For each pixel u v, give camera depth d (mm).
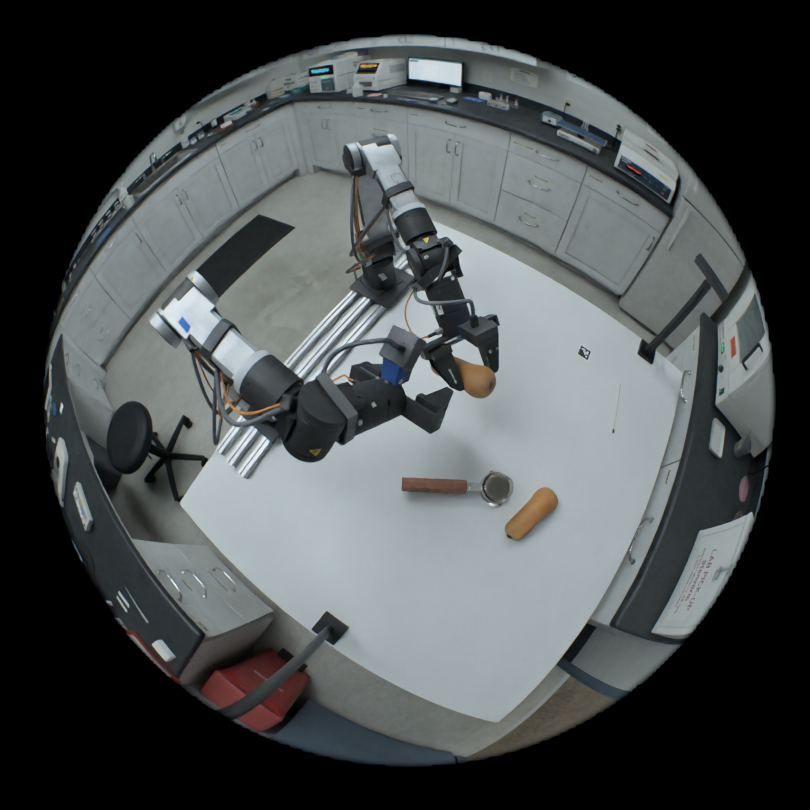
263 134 1844
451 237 988
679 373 808
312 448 338
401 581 638
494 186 1783
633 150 1031
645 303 1708
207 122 1597
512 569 641
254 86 1595
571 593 610
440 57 1334
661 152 1054
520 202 1776
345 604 618
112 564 674
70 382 1112
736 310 644
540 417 766
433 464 731
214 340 334
